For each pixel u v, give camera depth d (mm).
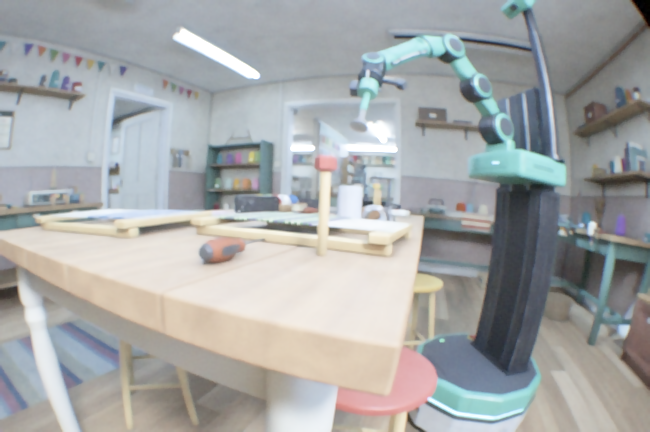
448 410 831
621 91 1047
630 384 733
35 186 2320
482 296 2553
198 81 3974
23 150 2116
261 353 190
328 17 2210
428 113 3088
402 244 522
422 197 3475
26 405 838
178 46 2773
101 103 2834
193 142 4367
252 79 3975
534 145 755
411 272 315
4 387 883
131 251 375
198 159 4529
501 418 730
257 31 2545
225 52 2941
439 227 2940
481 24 1742
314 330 173
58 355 1276
